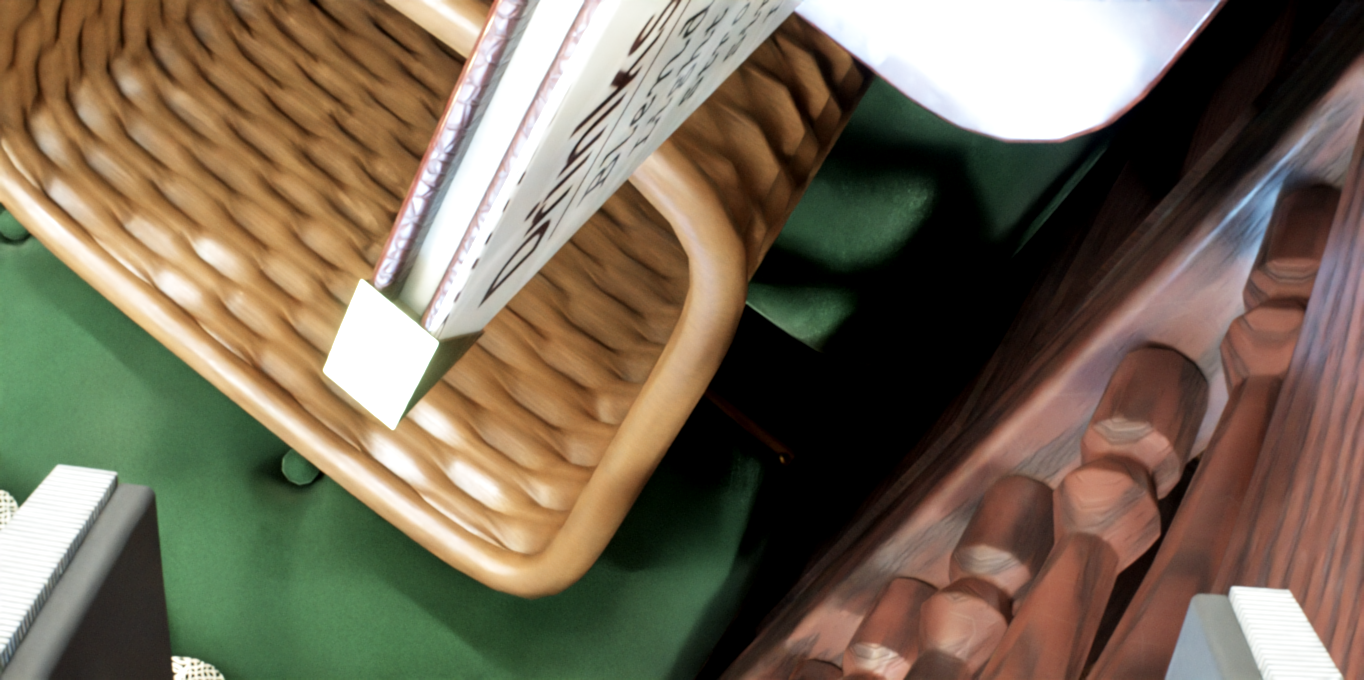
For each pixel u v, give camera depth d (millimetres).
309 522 696
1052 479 489
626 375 686
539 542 619
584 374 682
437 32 443
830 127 540
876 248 721
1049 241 843
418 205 131
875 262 727
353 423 638
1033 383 486
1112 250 615
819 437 946
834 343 781
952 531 528
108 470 669
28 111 643
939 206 690
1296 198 376
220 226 665
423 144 722
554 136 122
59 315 691
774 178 484
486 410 659
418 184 129
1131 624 281
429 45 754
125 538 65
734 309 457
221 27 713
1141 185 659
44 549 63
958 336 954
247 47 721
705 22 149
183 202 669
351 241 682
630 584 724
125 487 68
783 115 497
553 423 668
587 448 652
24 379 671
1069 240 741
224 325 641
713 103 476
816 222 728
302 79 720
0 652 56
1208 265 411
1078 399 464
